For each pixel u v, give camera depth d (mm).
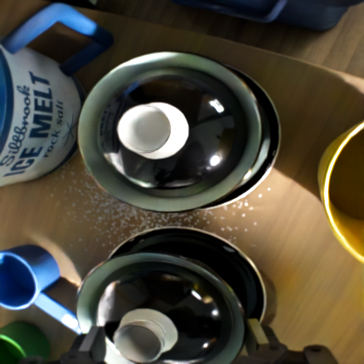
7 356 342
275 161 274
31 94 226
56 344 337
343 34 550
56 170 315
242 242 285
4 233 339
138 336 215
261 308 262
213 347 220
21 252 303
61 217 321
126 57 294
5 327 327
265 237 280
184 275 224
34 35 212
